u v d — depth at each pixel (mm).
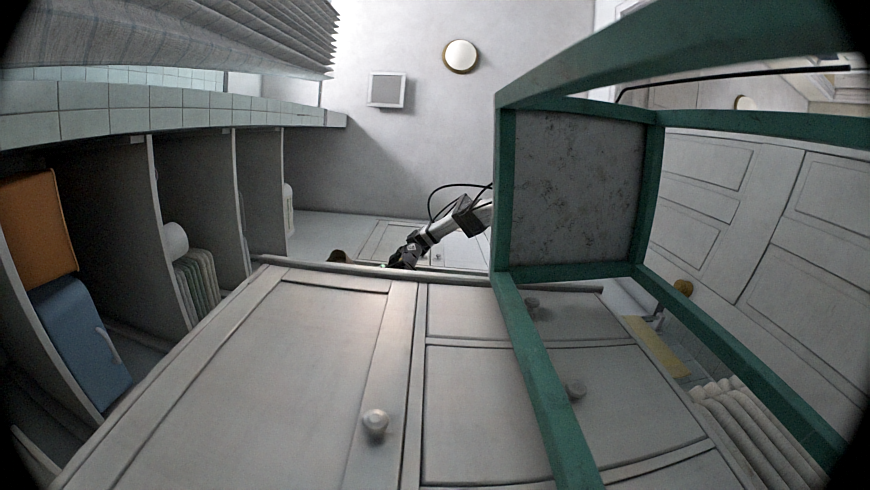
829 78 1210
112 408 405
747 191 584
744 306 524
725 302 589
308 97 1908
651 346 810
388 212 2233
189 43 458
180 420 218
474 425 288
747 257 550
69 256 296
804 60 1083
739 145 631
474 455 250
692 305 379
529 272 550
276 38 860
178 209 883
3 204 158
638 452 232
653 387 328
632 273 548
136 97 373
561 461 194
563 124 476
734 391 433
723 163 694
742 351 253
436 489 212
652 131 451
